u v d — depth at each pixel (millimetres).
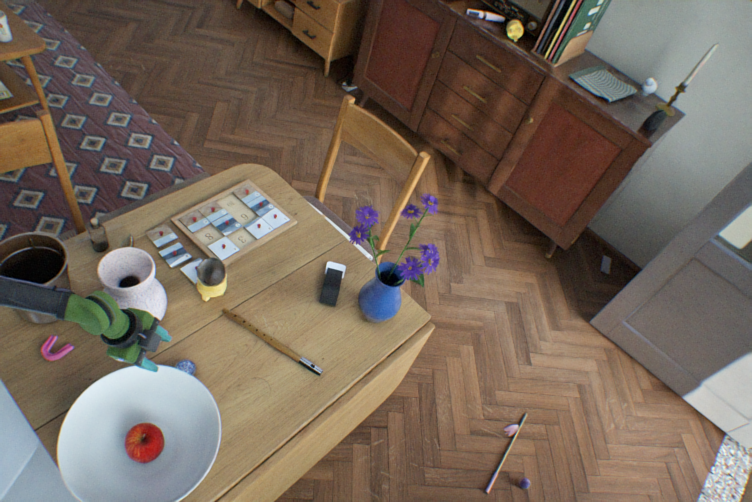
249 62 3265
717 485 2154
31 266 1175
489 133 2598
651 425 2266
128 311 957
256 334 1263
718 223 1892
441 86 2667
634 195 2677
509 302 2521
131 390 1087
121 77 2908
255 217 1494
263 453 1102
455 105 2661
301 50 3483
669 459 2179
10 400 1110
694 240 1984
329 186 2738
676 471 2150
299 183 2702
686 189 2477
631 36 2330
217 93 3005
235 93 3041
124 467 1015
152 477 1015
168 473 1023
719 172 2338
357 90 3340
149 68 3011
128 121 2693
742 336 2048
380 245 1912
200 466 1024
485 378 2226
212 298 1305
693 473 2163
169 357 1186
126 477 1002
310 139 2938
